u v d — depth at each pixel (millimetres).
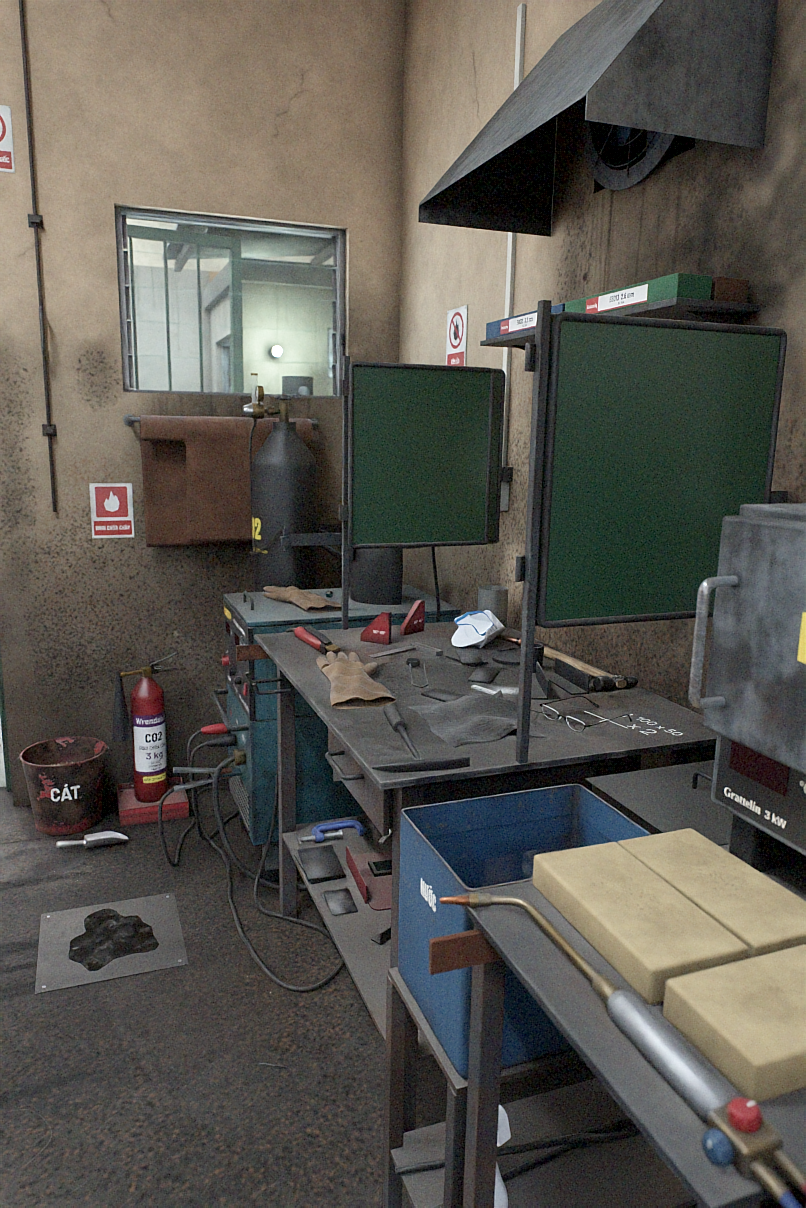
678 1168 617
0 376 2720
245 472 2945
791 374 1430
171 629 3071
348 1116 1663
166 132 2746
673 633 1758
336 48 2875
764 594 892
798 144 1390
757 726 912
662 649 1795
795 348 1419
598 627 2018
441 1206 1238
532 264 2213
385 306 3108
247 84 2801
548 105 1517
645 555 1383
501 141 1658
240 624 2411
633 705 1684
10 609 2869
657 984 787
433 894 1131
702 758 1556
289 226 2974
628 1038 748
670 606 1421
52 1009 1955
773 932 843
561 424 1281
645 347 1305
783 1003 737
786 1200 572
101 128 2681
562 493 1306
